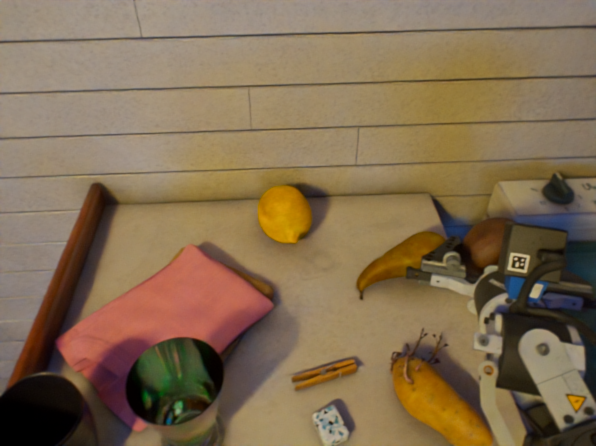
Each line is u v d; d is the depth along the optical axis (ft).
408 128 2.388
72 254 2.127
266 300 2.004
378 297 2.112
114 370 1.788
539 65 2.203
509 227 1.276
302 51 2.105
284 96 2.241
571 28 2.104
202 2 1.953
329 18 2.020
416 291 2.136
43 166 2.426
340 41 2.085
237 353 1.911
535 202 2.305
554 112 2.370
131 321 1.946
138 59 2.092
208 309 1.977
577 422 1.043
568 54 2.176
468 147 2.480
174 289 2.061
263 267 2.247
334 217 2.499
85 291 2.148
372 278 2.109
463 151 2.494
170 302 2.017
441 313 2.047
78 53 2.062
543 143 2.487
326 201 2.595
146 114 2.266
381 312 2.053
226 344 1.843
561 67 2.215
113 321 1.943
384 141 2.430
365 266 2.247
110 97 2.201
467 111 2.342
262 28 2.033
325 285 2.164
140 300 2.018
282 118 2.316
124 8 1.953
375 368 1.858
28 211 2.627
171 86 2.181
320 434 1.637
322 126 2.356
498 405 1.745
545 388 1.074
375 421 1.705
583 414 1.047
